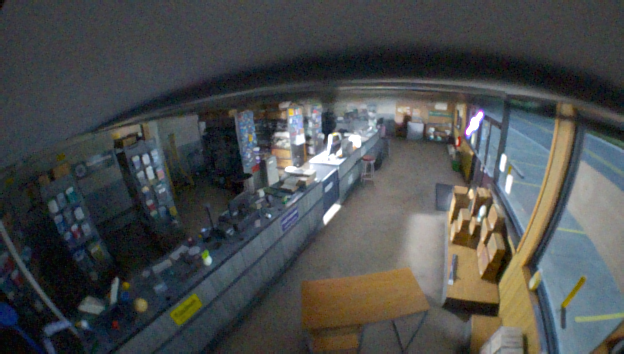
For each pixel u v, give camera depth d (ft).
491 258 6.836
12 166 4.560
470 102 0.995
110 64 0.474
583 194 2.707
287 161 23.559
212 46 0.692
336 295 5.389
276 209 9.904
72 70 0.323
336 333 4.615
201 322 5.808
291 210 10.358
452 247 9.472
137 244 11.830
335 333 4.612
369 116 36.724
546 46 0.394
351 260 10.766
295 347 6.419
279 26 0.577
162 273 5.894
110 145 12.375
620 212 1.285
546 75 0.666
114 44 0.343
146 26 0.328
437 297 7.732
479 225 9.518
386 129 36.152
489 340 4.056
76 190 6.162
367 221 13.958
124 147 8.506
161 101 2.504
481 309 6.276
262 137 24.014
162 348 4.226
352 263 10.553
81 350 3.607
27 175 5.862
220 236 7.946
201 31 0.489
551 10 0.183
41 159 6.963
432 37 0.681
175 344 4.729
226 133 17.973
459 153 21.557
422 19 0.485
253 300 8.307
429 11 0.413
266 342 6.596
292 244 10.802
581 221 2.637
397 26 0.586
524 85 0.765
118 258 10.182
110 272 7.614
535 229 4.806
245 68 1.485
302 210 11.314
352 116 37.420
